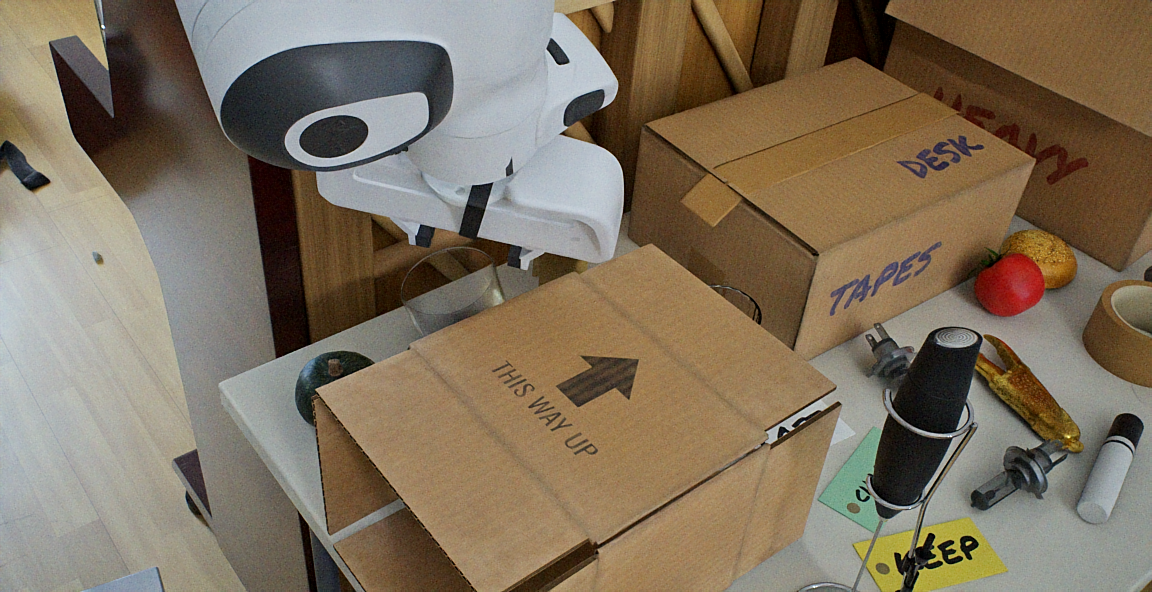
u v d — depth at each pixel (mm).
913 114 1052
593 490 619
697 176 957
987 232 1030
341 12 467
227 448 1279
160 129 1012
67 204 2286
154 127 1027
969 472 869
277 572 1302
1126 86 988
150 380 1902
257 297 952
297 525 1135
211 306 1096
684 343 724
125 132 1127
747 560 749
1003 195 1004
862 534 812
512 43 510
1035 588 784
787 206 911
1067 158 1095
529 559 579
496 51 509
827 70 1114
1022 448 894
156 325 2014
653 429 660
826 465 864
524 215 672
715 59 1240
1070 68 1022
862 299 951
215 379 1200
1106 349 973
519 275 1026
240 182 874
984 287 1008
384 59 479
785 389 696
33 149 2438
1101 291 1072
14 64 2729
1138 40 974
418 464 624
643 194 1036
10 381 1876
